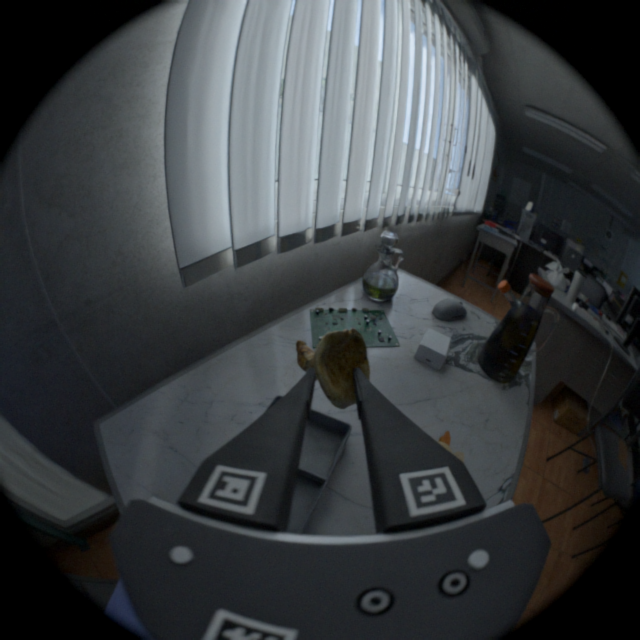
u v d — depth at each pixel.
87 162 0.170
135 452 0.226
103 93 0.101
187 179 0.290
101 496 0.442
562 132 1.055
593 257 3.163
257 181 0.392
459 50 0.541
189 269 0.375
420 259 1.508
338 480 0.247
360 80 0.365
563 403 0.968
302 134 0.389
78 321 0.285
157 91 0.179
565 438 0.869
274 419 0.103
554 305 0.869
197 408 0.307
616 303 0.904
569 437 0.864
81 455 0.335
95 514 0.384
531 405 0.326
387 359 0.418
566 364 0.880
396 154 0.636
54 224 0.173
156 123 0.226
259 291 0.640
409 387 0.369
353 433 0.301
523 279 2.428
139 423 0.264
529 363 0.420
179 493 0.202
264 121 0.322
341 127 0.443
